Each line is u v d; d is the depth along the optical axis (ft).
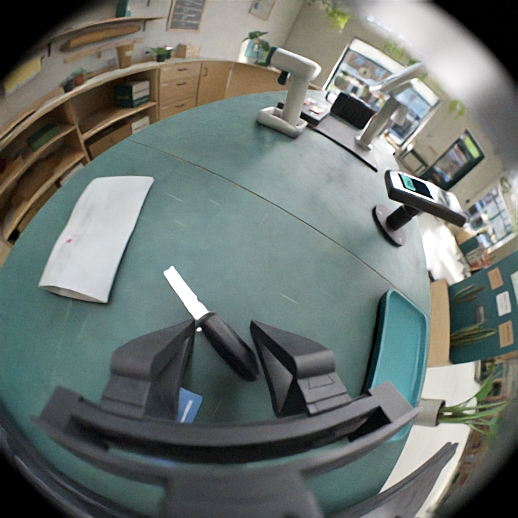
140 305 0.426
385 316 0.572
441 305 4.132
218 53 4.536
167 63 2.375
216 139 0.817
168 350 0.247
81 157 2.458
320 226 0.731
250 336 0.479
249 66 4.200
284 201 0.731
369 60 5.654
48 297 0.317
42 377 0.207
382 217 0.913
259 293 0.538
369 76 6.743
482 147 4.372
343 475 0.313
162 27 1.589
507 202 4.818
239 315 0.496
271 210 0.688
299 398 0.197
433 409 2.372
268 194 0.723
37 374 0.200
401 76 0.507
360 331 0.580
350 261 0.701
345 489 0.274
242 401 0.398
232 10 2.140
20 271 0.280
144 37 1.587
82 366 0.295
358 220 0.844
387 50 3.876
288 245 0.640
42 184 1.818
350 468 0.331
